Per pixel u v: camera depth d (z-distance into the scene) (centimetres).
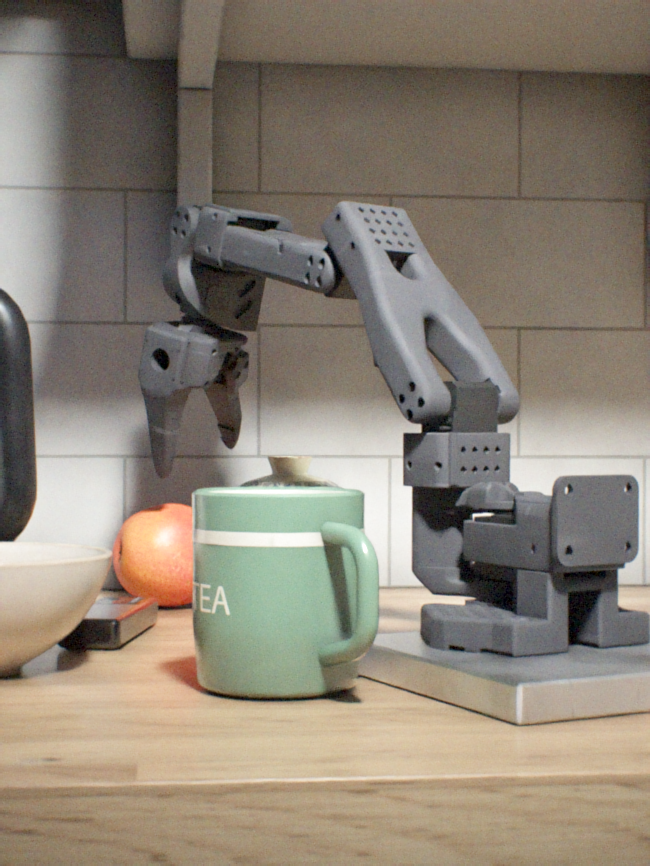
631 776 53.9
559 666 66.3
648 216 117.1
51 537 112.0
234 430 102.6
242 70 113.5
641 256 117.1
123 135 112.5
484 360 79.7
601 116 116.6
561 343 116.4
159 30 104.1
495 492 75.5
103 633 81.9
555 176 116.3
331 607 67.5
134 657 79.9
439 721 62.8
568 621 73.3
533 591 70.6
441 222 115.3
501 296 115.8
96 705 66.1
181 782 52.1
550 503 70.4
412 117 115.0
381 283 79.1
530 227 116.1
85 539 112.3
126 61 112.5
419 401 75.9
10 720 62.7
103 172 112.3
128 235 112.6
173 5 97.9
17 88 111.6
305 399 114.1
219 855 52.2
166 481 113.0
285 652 66.7
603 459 116.8
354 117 114.5
